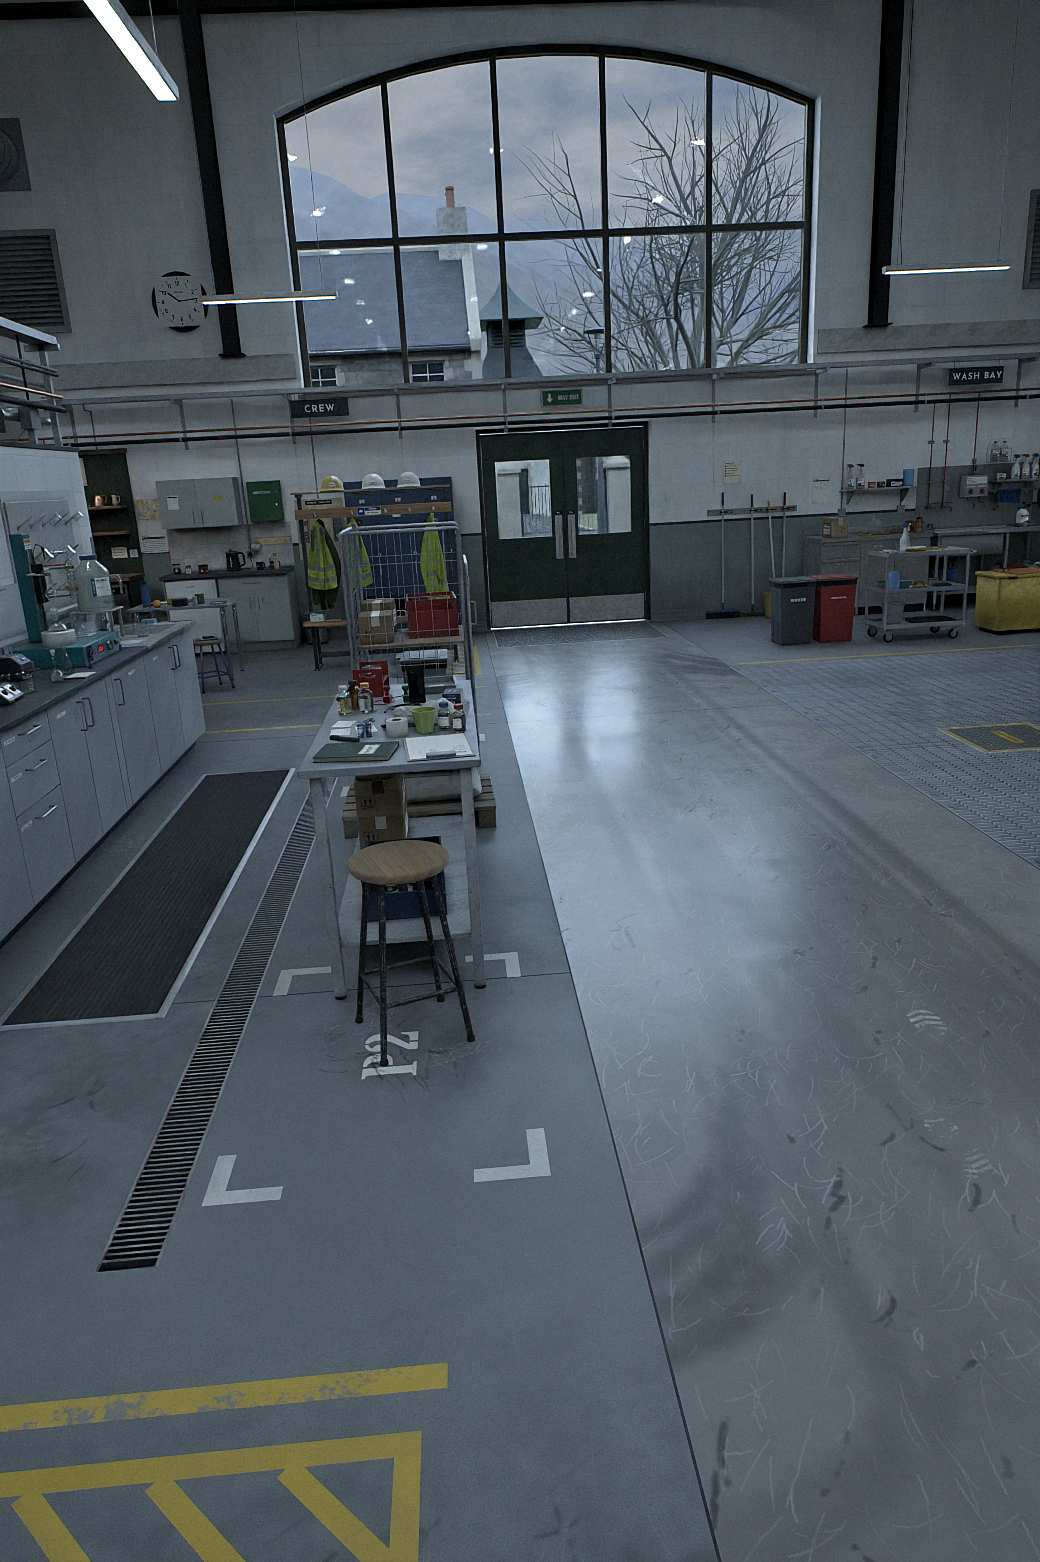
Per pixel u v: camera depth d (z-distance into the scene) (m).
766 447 11.690
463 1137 2.781
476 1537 1.726
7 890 4.029
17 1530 1.779
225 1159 2.741
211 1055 3.259
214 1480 1.851
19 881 4.141
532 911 4.206
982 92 10.783
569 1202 2.510
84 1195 2.629
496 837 5.098
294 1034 3.353
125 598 11.148
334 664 10.355
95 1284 2.329
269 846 5.143
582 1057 3.132
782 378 11.483
